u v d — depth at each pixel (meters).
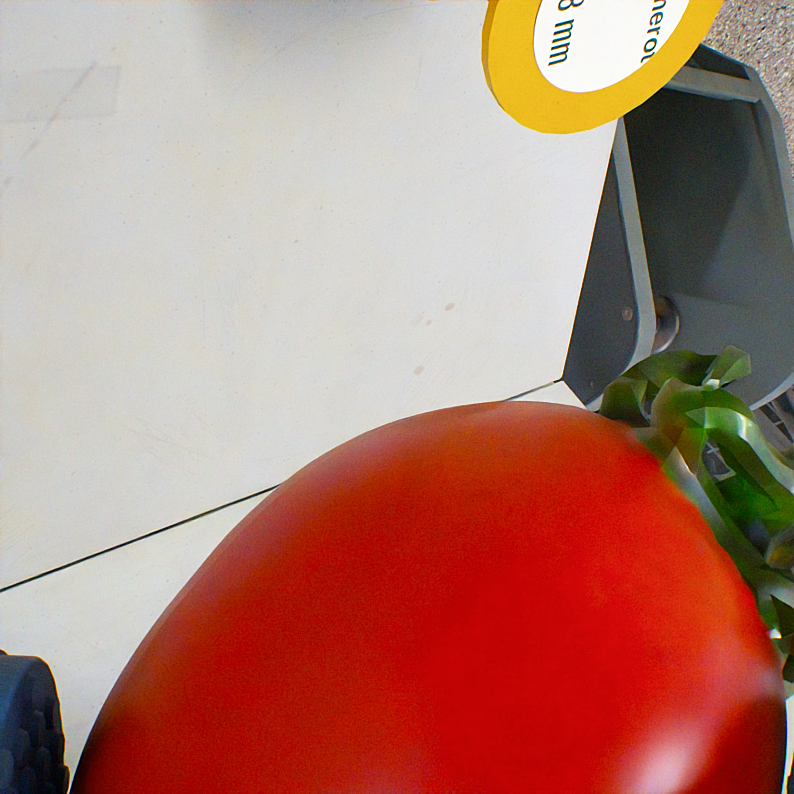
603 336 1.118
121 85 0.485
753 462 0.130
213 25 0.487
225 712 0.112
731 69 1.288
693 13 0.466
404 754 0.106
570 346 1.145
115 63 0.478
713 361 0.140
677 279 1.334
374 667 0.109
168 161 0.516
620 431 0.131
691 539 0.122
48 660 0.605
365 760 0.106
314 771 0.106
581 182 0.642
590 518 0.118
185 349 0.585
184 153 0.518
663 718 0.111
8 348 0.537
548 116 0.463
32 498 0.598
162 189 0.523
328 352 0.632
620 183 1.107
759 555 0.130
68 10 0.456
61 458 0.591
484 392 0.713
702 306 1.312
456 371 0.689
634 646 0.112
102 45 0.471
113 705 0.122
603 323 1.118
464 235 0.626
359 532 0.117
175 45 0.485
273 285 0.586
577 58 0.452
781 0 2.077
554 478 0.120
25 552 0.618
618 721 0.109
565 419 0.129
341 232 0.586
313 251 0.585
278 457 0.663
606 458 0.125
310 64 0.520
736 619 0.120
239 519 0.663
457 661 0.108
